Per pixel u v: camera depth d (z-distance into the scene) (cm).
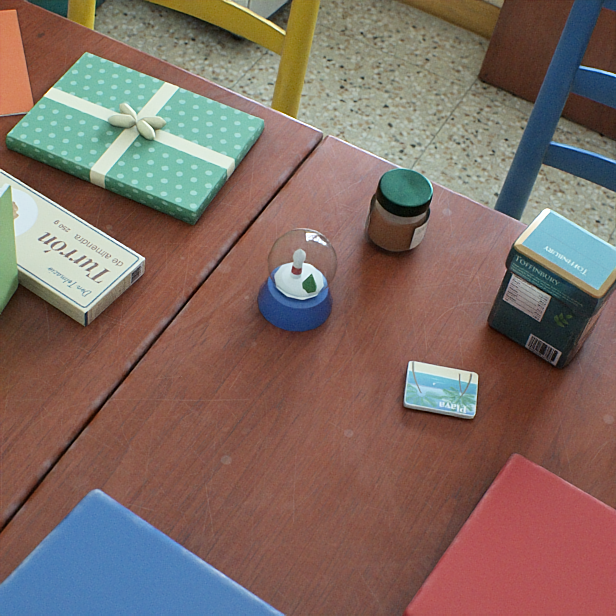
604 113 249.7
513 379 114.1
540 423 111.3
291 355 112.5
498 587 96.5
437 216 125.9
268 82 249.7
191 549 98.9
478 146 245.9
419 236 120.3
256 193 124.6
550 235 109.6
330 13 266.8
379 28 265.7
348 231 123.0
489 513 100.7
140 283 115.4
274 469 104.7
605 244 109.8
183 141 125.1
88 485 101.3
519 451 109.1
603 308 114.2
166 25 257.2
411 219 118.8
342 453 106.6
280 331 114.0
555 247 108.7
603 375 115.8
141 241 118.6
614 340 118.7
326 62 256.0
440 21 270.3
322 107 247.0
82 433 104.5
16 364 107.8
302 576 98.7
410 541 102.0
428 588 95.7
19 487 100.2
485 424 110.5
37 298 112.7
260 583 97.8
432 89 255.1
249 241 120.4
